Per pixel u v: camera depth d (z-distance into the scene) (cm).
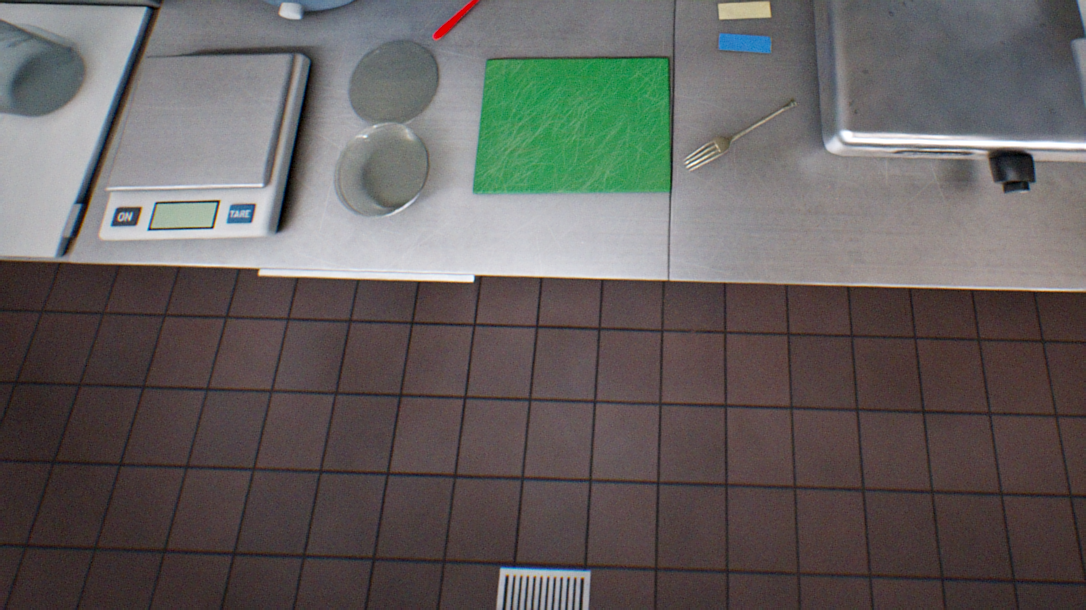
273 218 76.3
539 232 77.5
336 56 86.4
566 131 81.2
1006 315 155.0
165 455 144.6
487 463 143.8
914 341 152.9
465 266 76.1
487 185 78.6
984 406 147.6
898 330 153.9
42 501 141.4
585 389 149.4
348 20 88.5
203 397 149.1
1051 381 149.5
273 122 78.2
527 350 152.6
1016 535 138.2
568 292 157.5
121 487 142.3
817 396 148.6
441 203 78.9
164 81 80.2
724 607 133.7
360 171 80.5
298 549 137.8
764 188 79.4
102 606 134.2
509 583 135.3
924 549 137.3
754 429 146.1
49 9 89.3
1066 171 80.0
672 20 88.3
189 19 88.6
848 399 148.3
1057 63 74.2
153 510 140.6
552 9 89.0
